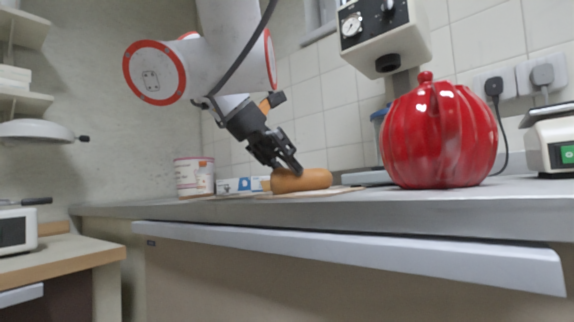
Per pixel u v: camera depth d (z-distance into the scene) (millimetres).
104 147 1123
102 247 628
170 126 1371
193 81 323
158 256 556
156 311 561
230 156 1346
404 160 303
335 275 282
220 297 415
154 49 301
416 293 231
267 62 308
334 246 245
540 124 331
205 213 407
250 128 452
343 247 239
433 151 280
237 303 388
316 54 1009
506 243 186
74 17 1090
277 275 337
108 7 1196
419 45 550
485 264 173
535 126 336
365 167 875
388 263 213
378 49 553
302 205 286
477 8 688
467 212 191
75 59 1076
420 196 230
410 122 294
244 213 348
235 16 286
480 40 683
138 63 308
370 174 516
